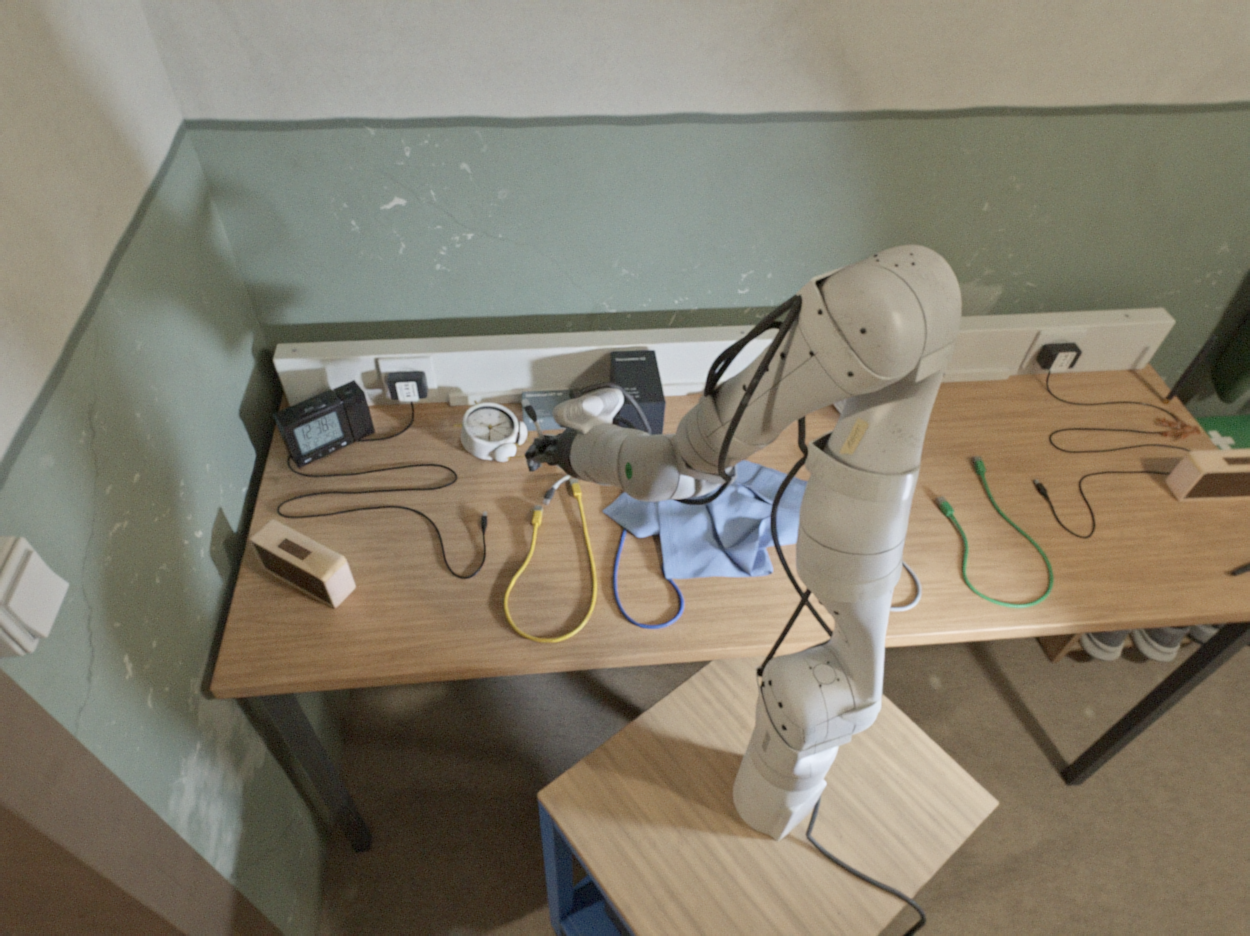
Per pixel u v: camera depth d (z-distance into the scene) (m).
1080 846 1.682
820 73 1.160
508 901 1.578
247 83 1.093
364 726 1.800
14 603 0.646
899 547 0.706
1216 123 1.284
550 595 1.158
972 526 1.266
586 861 1.007
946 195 1.327
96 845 0.811
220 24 1.039
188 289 1.102
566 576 1.181
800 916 0.973
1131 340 1.470
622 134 1.195
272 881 1.302
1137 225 1.410
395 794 1.705
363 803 1.691
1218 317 1.590
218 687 1.052
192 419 1.090
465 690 1.864
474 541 1.217
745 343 0.664
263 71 1.084
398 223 1.264
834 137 1.233
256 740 1.261
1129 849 1.682
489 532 1.229
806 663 0.829
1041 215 1.374
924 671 1.933
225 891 1.111
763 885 0.994
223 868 1.118
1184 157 1.322
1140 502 1.310
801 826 1.042
